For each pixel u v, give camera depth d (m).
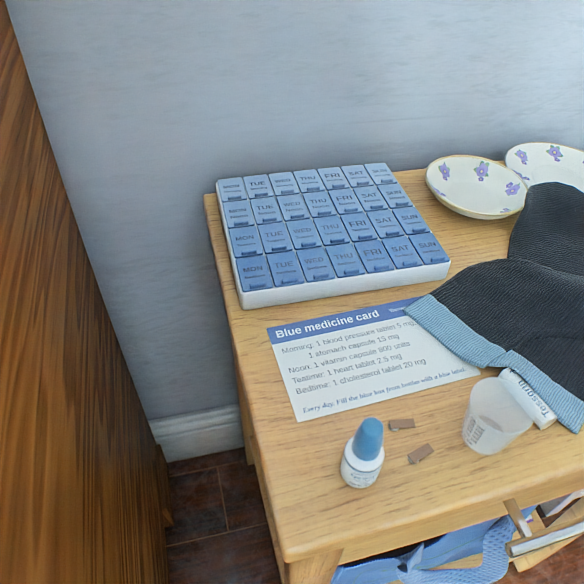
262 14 0.434
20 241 0.323
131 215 0.549
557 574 0.811
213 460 0.943
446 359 0.384
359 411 0.351
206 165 0.530
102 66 0.429
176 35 0.428
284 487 0.310
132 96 0.456
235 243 0.436
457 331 0.400
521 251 0.473
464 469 0.322
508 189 0.533
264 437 0.334
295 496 0.307
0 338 0.264
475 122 0.578
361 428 0.275
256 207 0.473
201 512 0.872
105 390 0.519
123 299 0.635
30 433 0.284
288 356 0.381
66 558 0.302
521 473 0.320
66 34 0.403
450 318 0.409
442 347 0.392
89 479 0.392
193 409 0.859
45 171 0.412
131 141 0.488
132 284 0.621
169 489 0.878
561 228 0.498
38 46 0.403
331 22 0.454
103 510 0.417
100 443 0.453
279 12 0.436
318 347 0.388
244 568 0.809
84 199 0.519
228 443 0.941
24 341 0.301
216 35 0.437
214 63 0.454
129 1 0.398
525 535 0.363
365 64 0.493
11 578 0.222
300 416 0.346
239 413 0.883
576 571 0.814
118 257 0.586
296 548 0.285
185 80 0.459
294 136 0.532
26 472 0.266
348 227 0.457
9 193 0.314
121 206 0.538
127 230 0.562
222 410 0.870
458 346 0.388
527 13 0.494
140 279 0.619
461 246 0.481
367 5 0.451
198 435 0.891
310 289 0.413
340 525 0.295
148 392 0.791
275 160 0.548
